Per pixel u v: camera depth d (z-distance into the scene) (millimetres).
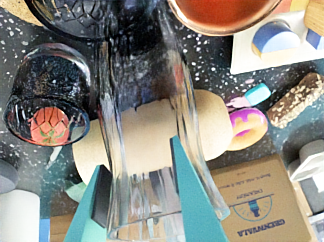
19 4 181
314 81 352
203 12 158
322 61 345
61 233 685
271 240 491
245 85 360
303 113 468
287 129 512
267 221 517
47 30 230
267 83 366
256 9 149
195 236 65
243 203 551
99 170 115
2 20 209
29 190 530
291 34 241
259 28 259
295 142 583
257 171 593
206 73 324
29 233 480
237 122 390
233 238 506
